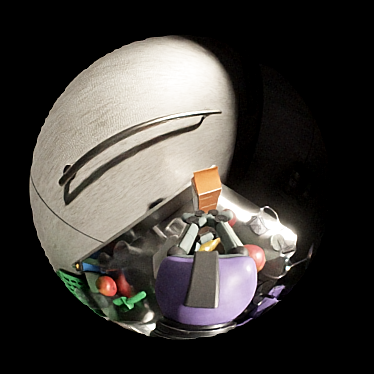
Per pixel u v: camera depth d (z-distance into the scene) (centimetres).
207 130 31.9
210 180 21.9
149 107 16.1
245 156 103.0
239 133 58.9
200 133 30.6
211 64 12.6
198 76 15.6
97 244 23.9
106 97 8.8
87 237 19.6
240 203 37.5
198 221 10.7
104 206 21.2
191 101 20.9
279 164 97.5
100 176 17.2
